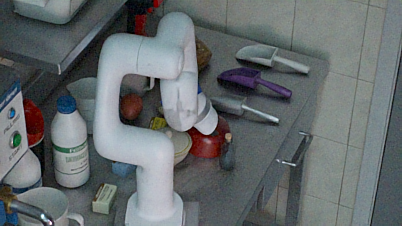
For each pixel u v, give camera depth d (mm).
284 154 2673
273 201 3382
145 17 2890
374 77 2915
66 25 2004
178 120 2273
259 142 2598
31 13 2003
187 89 2205
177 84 2196
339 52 2912
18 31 1985
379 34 2822
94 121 2155
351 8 2808
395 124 2988
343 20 2842
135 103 2623
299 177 3099
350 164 3148
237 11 2972
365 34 2840
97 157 2542
